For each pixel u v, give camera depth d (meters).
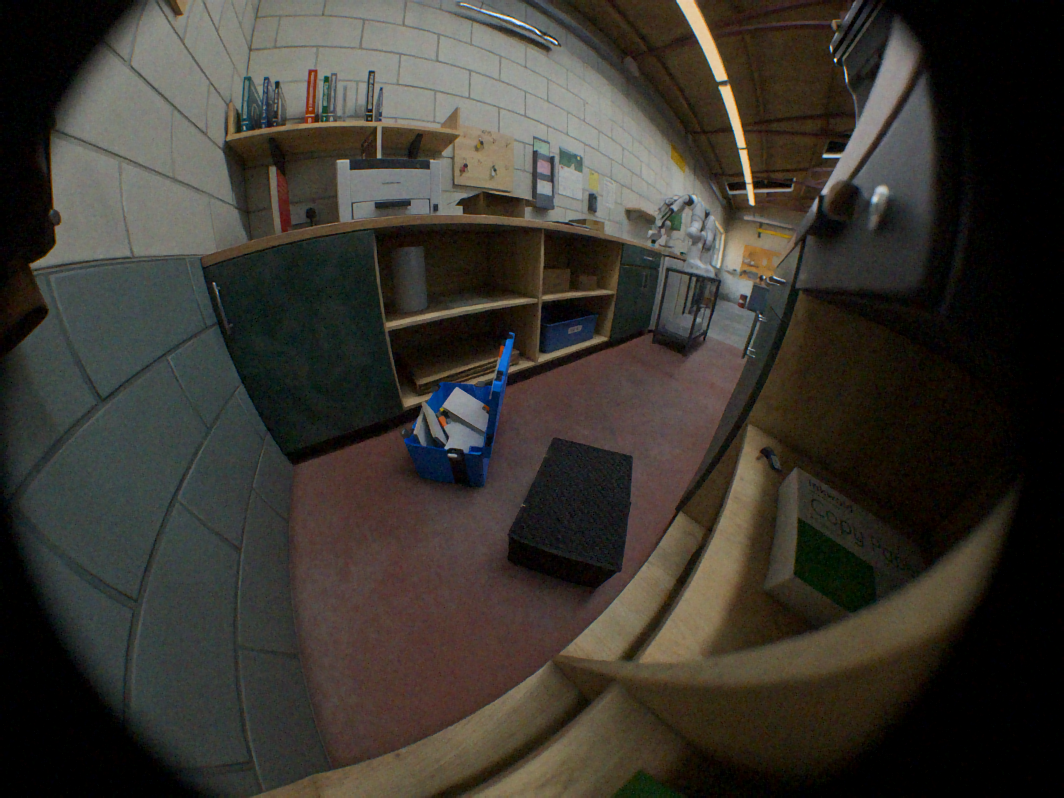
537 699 0.210
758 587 0.127
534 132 1.245
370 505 0.693
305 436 0.763
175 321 0.249
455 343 1.501
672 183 2.508
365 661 0.277
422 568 0.531
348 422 0.871
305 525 0.564
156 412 0.174
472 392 1.085
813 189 2.203
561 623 0.408
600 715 0.072
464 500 0.758
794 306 0.263
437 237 1.266
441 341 1.581
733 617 0.113
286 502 0.594
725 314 3.998
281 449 0.715
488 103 0.989
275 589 0.313
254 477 0.468
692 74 1.140
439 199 0.817
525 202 1.084
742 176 2.799
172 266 0.225
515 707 0.197
